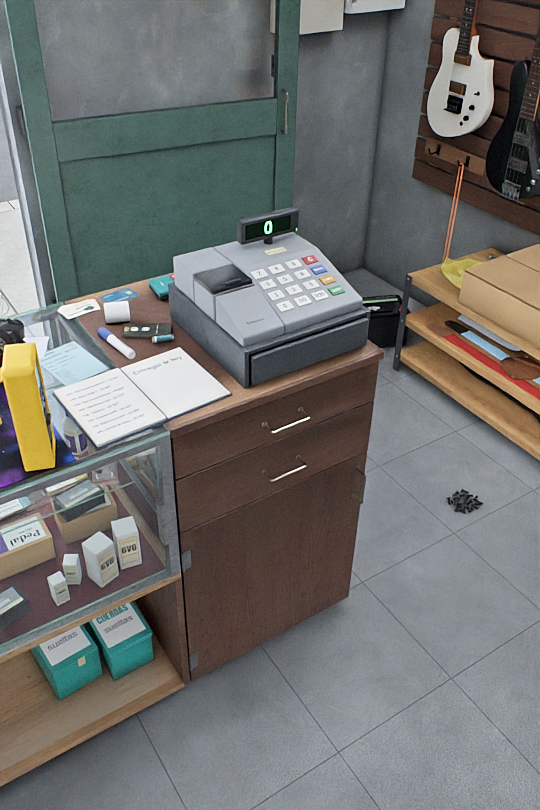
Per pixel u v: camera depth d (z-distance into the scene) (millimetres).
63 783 1828
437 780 1845
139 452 1424
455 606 2270
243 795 1810
